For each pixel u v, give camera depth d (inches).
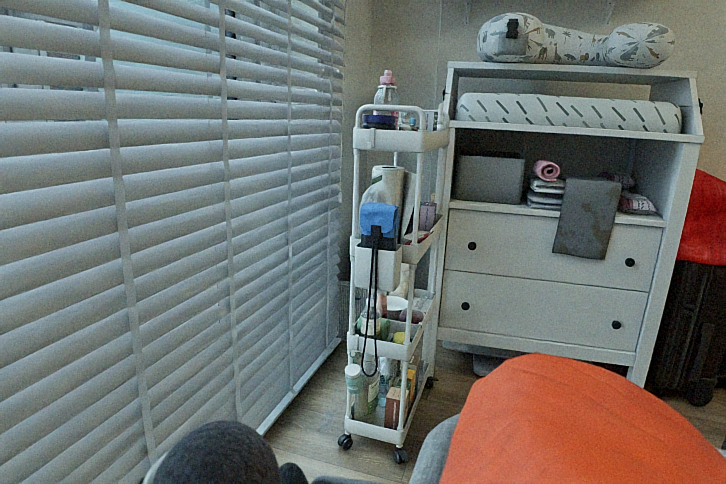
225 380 41.66
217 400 41.04
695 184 52.86
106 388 28.21
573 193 51.96
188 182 33.63
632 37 45.98
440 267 58.38
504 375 12.79
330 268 63.88
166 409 34.24
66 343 25.55
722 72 61.15
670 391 61.26
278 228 48.32
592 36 56.70
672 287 55.58
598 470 7.86
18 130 21.57
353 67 69.38
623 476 7.70
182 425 36.90
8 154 20.55
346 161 71.65
